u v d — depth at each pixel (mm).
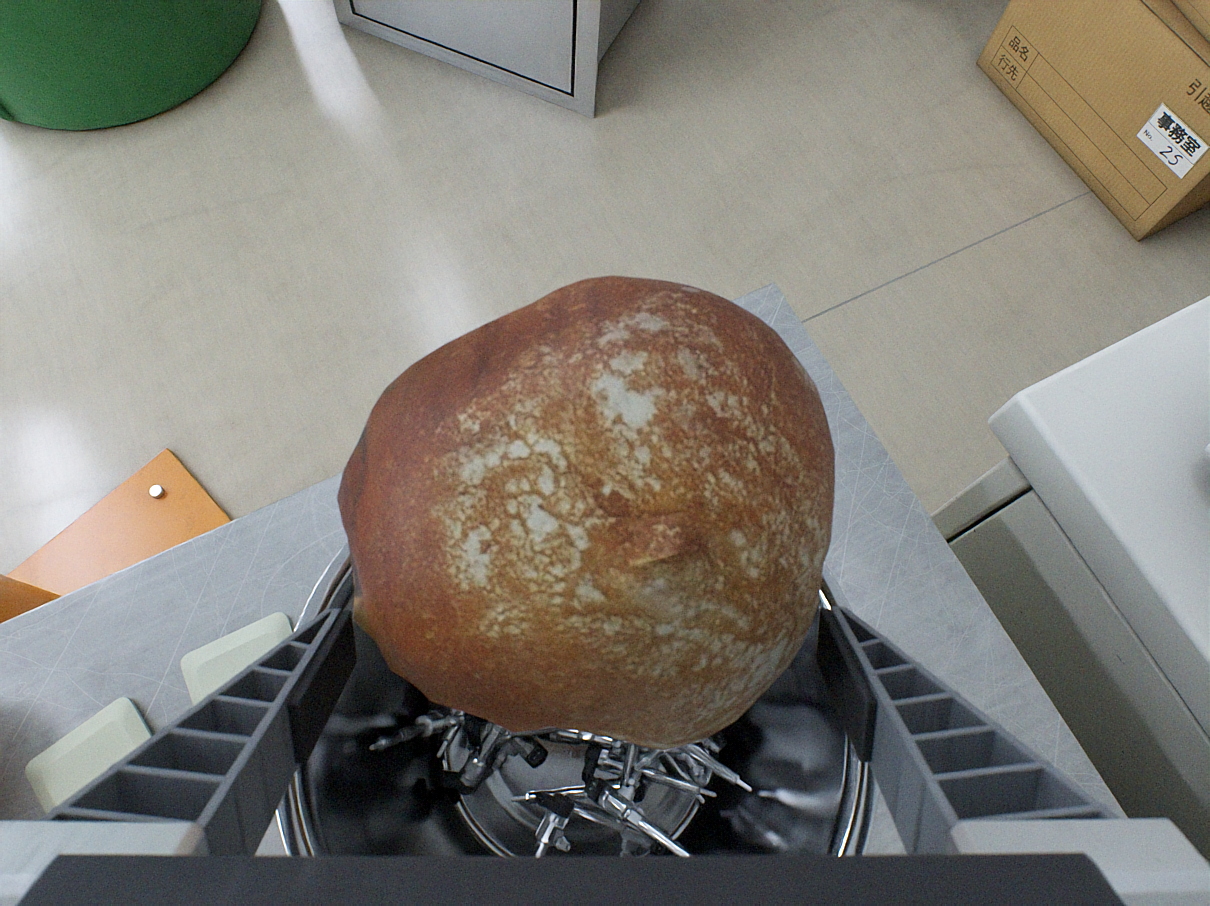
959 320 1382
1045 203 1472
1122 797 447
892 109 1542
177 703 334
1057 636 441
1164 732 394
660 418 134
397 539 144
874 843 320
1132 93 1330
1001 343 1368
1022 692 341
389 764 295
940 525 507
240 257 1399
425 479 140
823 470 148
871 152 1504
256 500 1247
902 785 130
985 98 1556
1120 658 401
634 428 134
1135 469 378
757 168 1486
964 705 138
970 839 106
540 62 1461
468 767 313
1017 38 1477
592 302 148
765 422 140
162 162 1467
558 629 135
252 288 1378
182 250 1402
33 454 1266
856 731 147
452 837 307
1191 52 1219
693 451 134
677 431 134
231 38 1509
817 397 156
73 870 88
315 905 84
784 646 154
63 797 314
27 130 1488
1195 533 368
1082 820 109
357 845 250
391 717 302
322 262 1399
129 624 344
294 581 352
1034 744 334
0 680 335
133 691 335
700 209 1452
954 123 1533
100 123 1468
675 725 149
